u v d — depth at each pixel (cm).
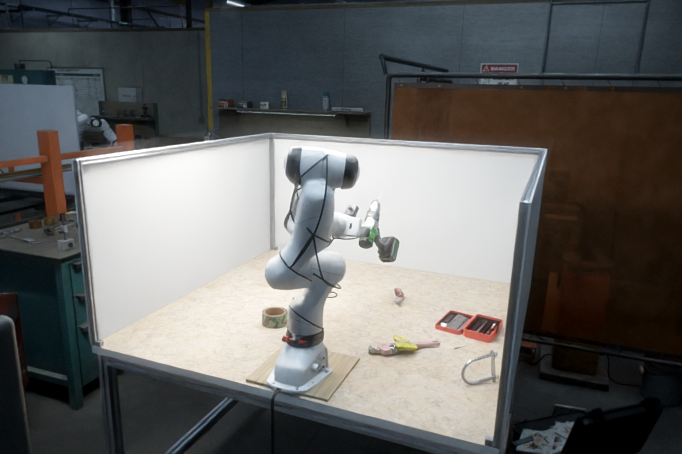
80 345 297.7
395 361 182.4
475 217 257.7
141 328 202.6
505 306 231.2
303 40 583.6
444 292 245.5
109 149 404.1
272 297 235.0
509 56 516.4
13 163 331.6
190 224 233.1
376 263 282.9
